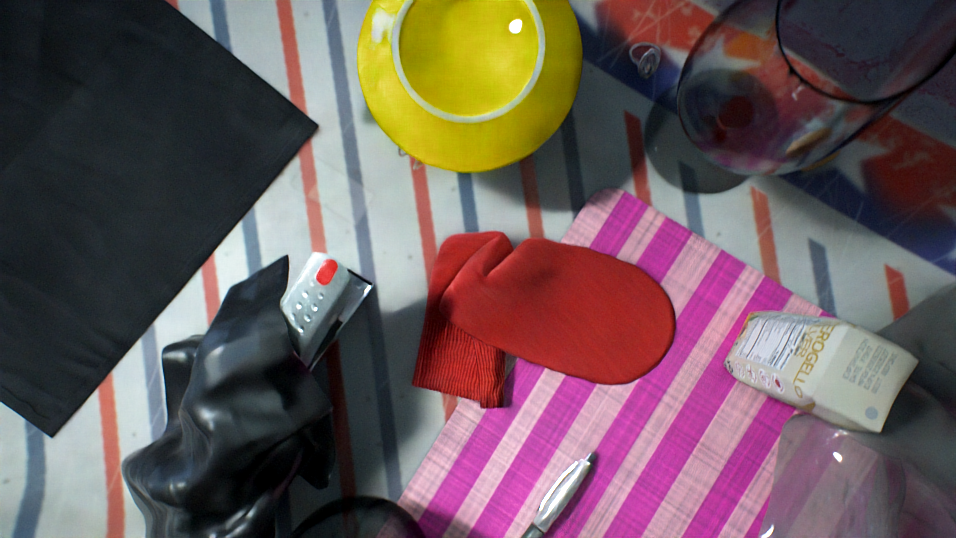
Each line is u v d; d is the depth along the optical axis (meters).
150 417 0.392
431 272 0.393
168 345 0.368
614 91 0.395
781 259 0.389
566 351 0.385
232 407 0.310
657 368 0.386
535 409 0.386
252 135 0.397
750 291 0.386
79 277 0.395
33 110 0.399
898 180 0.389
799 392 0.292
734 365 0.364
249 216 0.396
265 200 0.396
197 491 0.307
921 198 0.389
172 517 0.321
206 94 0.398
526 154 0.324
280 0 0.401
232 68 0.399
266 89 0.398
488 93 0.311
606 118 0.394
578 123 0.394
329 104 0.398
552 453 0.385
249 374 0.310
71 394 0.393
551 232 0.392
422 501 0.385
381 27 0.317
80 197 0.397
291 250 0.395
